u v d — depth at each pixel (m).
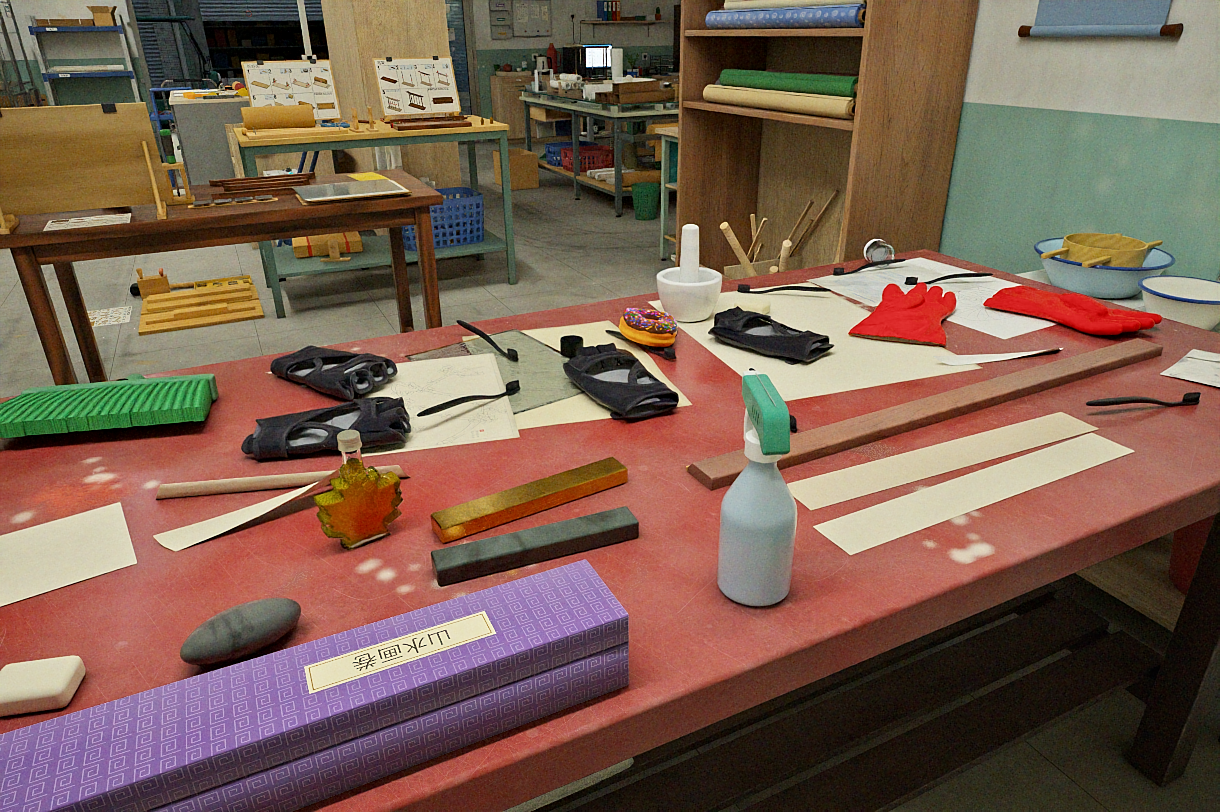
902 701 1.416
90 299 4.373
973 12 2.226
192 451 1.067
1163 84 1.854
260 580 0.813
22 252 2.213
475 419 1.140
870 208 2.328
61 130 2.155
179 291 4.490
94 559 0.847
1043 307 1.497
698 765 1.299
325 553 0.854
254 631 0.694
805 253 3.082
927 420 1.105
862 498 0.941
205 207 2.476
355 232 4.485
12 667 0.671
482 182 7.615
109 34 8.283
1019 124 2.199
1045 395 1.196
